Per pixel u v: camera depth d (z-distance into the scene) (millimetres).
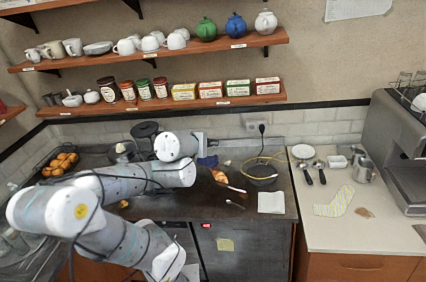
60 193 475
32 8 1135
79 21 1376
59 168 1678
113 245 570
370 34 1239
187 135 853
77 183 597
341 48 1293
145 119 1711
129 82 1401
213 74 1460
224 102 1295
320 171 1388
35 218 471
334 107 1491
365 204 1220
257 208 1260
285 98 1241
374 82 1374
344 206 1224
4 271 1166
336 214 1194
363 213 1179
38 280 1101
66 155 1828
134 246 625
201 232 1380
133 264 650
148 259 676
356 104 1453
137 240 636
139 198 1434
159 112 1656
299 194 1328
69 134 1876
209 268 1601
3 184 1500
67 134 1878
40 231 484
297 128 1604
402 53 1272
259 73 1423
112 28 1377
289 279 1599
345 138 1603
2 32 1468
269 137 1673
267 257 1445
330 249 1062
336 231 1124
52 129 1866
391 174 1220
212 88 1294
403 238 1055
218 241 1408
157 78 1391
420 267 1108
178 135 804
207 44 1174
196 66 1445
